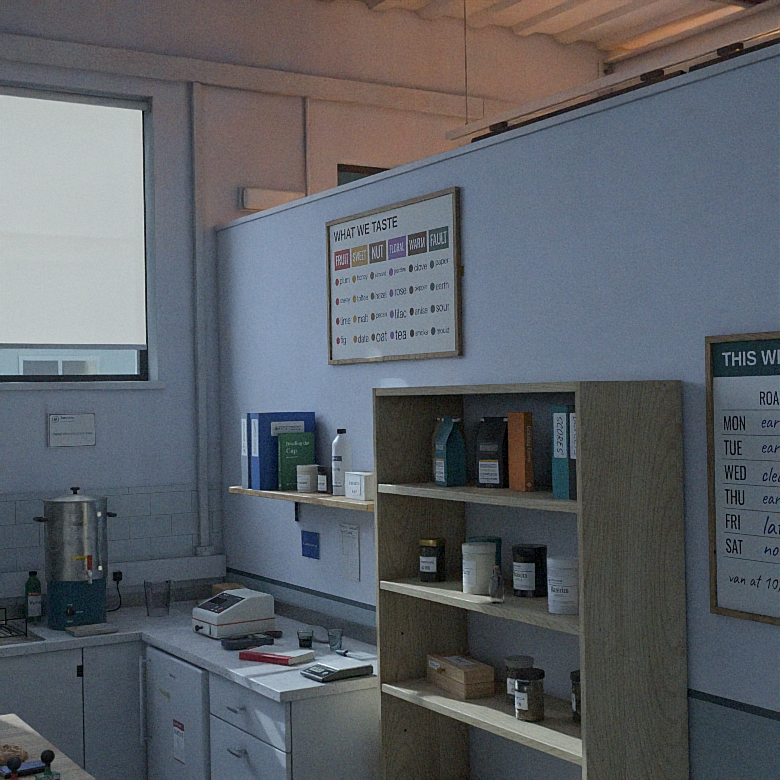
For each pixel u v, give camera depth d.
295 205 5.037
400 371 4.380
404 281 4.330
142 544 5.536
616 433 3.067
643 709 3.100
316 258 4.912
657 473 3.137
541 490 3.463
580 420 3.008
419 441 3.927
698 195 3.140
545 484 3.657
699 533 3.151
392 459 3.874
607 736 3.037
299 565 5.071
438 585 3.716
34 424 5.302
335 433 4.795
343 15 6.129
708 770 3.134
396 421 3.883
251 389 5.448
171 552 5.607
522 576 3.470
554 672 3.631
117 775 4.857
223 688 4.264
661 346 3.260
